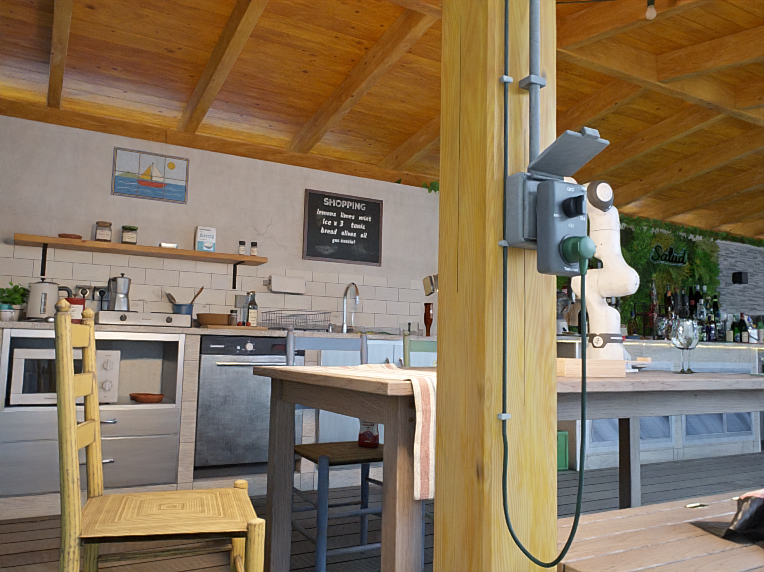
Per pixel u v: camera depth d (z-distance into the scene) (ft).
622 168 18.425
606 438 14.900
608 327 7.618
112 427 10.144
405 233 15.809
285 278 13.716
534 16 3.163
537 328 3.125
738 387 6.135
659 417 15.880
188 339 10.902
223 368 11.134
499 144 3.090
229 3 10.620
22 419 9.540
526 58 3.222
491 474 2.922
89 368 5.071
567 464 14.366
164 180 12.973
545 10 3.314
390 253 15.550
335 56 12.259
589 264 17.345
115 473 10.117
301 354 11.861
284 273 14.115
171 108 13.853
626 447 9.135
